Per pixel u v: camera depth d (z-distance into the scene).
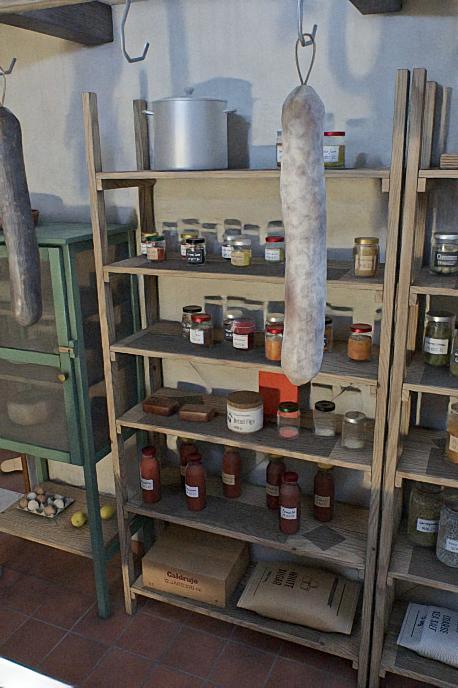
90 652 2.211
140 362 2.409
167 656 2.188
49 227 2.198
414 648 1.976
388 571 1.853
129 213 2.263
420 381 1.668
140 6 2.012
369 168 1.722
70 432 2.121
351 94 1.823
